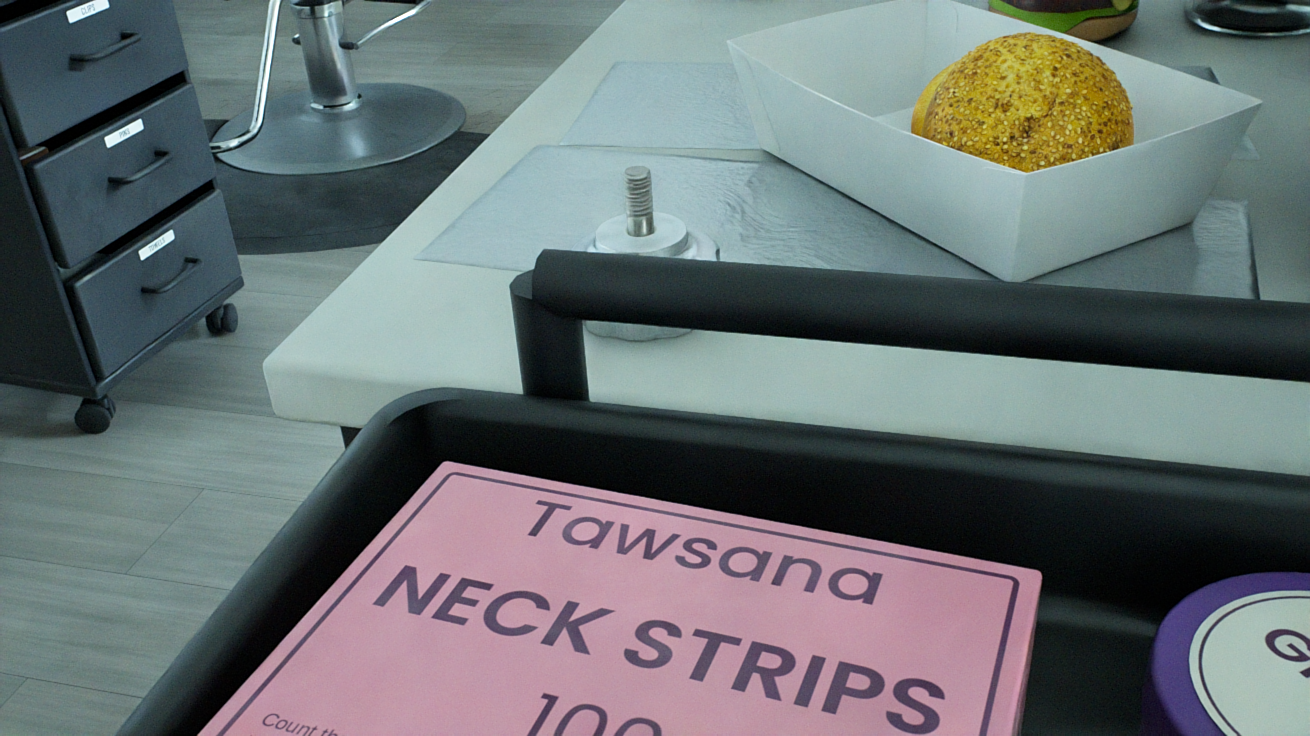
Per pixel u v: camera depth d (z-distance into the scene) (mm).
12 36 1557
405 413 306
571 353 310
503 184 539
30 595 1554
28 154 1857
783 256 466
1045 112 424
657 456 298
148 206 1819
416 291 458
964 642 221
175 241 1882
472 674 221
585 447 303
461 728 210
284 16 3780
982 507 281
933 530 288
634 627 229
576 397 317
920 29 580
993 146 426
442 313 443
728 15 738
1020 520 280
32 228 1653
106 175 1734
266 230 2430
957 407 374
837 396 383
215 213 1961
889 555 242
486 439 310
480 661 224
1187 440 354
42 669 1441
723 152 557
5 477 1776
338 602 240
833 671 217
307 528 269
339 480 283
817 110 485
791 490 293
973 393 380
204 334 2104
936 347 279
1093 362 272
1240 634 243
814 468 288
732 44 531
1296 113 558
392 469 298
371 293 459
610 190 526
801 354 405
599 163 553
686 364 404
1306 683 231
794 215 496
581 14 3627
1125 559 278
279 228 2435
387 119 2845
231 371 1994
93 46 1683
